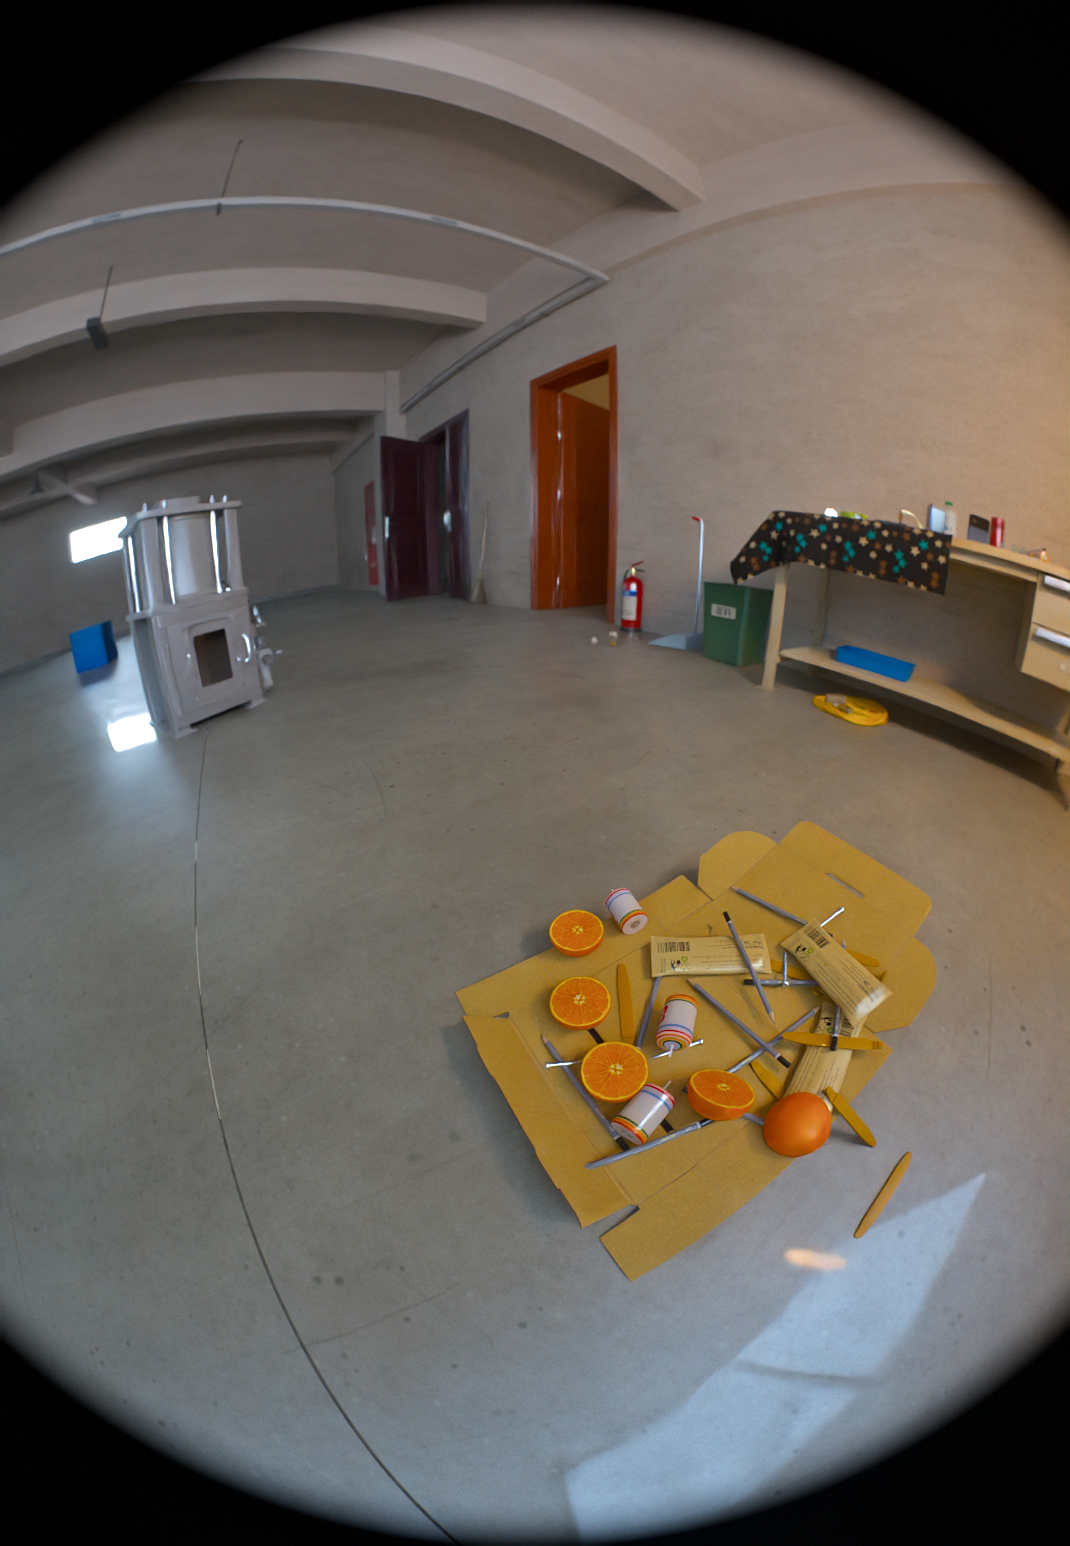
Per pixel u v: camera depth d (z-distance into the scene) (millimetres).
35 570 5412
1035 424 699
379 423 5324
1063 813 823
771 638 1740
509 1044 459
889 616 1710
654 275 1802
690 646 2541
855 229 741
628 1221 280
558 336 2682
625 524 2941
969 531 967
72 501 5397
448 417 4350
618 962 561
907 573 1123
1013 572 824
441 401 4368
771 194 848
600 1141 360
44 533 5233
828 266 1014
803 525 1390
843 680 2030
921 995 379
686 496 2459
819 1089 337
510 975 565
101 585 6663
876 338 1097
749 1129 337
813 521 1357
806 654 1741
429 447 5121
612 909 609
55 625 6217
